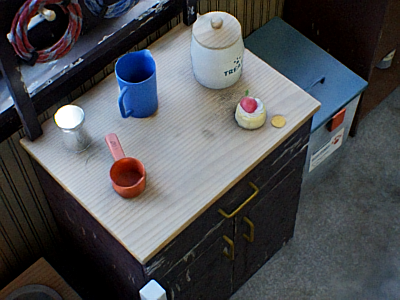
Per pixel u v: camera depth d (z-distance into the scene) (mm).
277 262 2508
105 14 1608
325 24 2483
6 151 1939
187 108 1863
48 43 1867
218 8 2289
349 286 2451
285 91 1885
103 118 1853
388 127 2812
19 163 2014
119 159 1711
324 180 2687
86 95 1896
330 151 2428
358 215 2601
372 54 2394
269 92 1885
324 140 2385
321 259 2509
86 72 1953
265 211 2079
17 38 1466
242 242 2108
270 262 2508
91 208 1707
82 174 1760
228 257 2027
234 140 1803
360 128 2813
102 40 1868
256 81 1906
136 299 2014
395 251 2518
